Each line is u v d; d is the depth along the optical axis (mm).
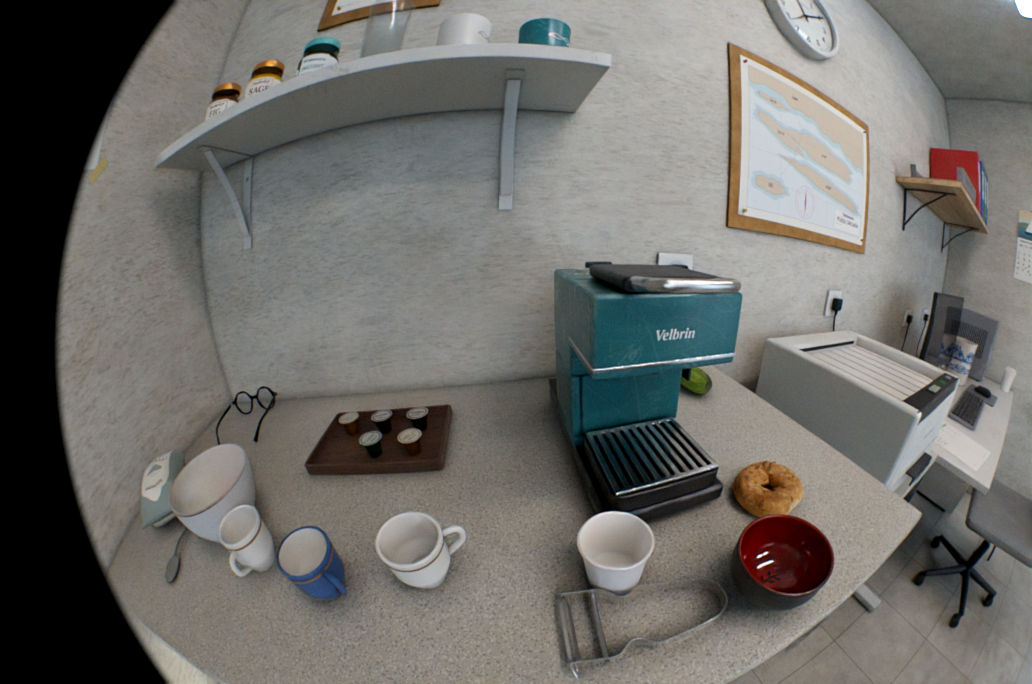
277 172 314
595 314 245
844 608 776
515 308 583
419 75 270
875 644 574
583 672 158
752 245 719
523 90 378
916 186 820
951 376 513
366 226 433
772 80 574
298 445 336
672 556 271
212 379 315
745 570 199
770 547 252
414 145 418
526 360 624
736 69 540
